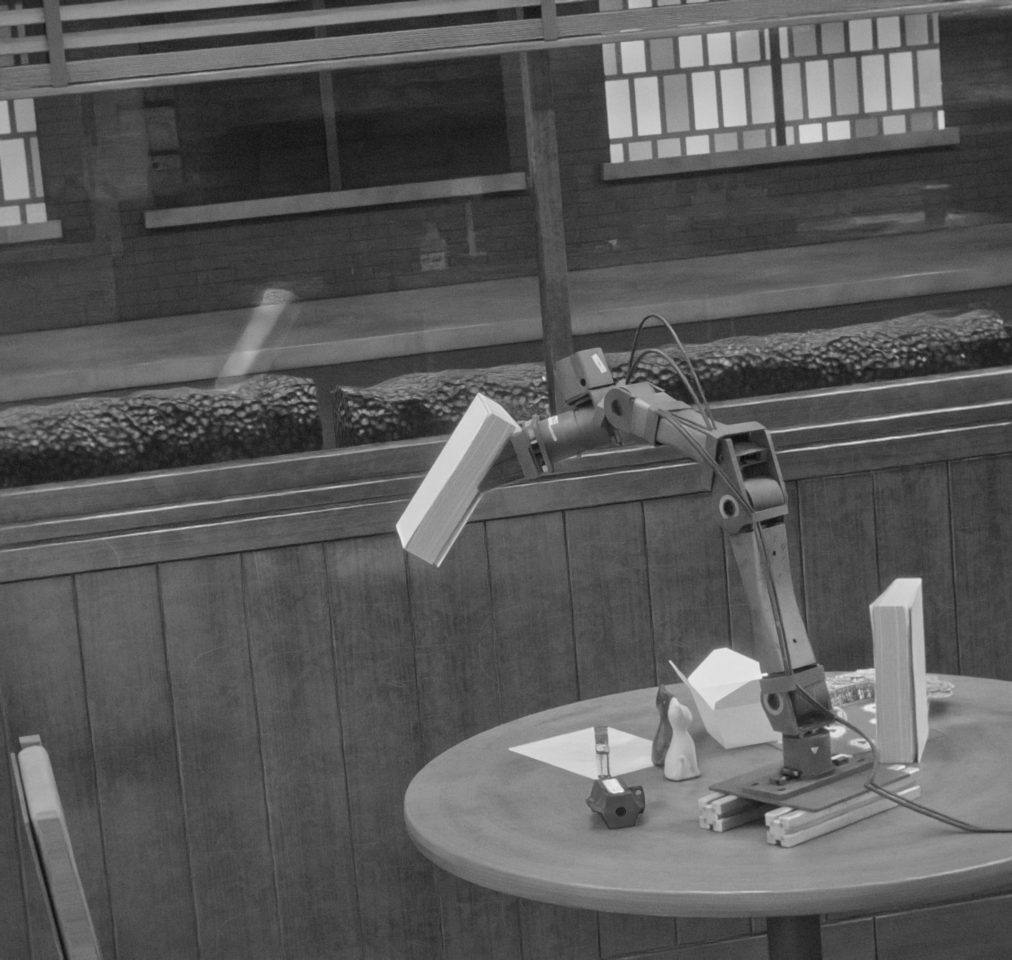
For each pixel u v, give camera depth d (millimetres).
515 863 3858
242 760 5027
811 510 5195
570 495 5080
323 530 4988
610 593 5133
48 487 4926
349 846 5097
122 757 4978
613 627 5144
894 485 5224
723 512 3934
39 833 3755
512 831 3996
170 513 4922
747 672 4417
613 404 4093
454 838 3987
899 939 5368
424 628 5065
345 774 5081
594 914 5223
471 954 5181
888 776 3941
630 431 4071
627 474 5097
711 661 4422
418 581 5048
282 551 4984
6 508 4896
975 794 3984
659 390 4086
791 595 3951
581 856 3863
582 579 5117
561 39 4900
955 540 5268
